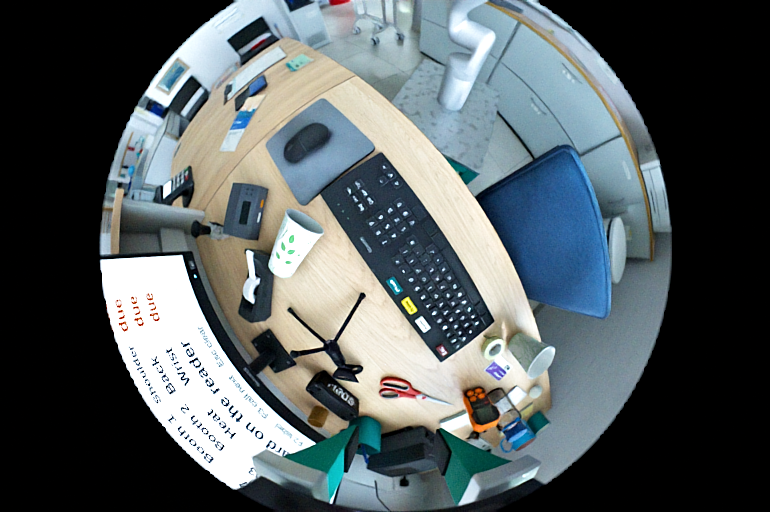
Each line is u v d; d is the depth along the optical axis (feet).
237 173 1.135
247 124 1.124
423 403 1.086
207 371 0.403
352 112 1.089
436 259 1.010
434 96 1.507
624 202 1.034
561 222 0.848
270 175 1.118
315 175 1.089
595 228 0.570
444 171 1.068
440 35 2.199
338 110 1.080
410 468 0.675
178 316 0.411
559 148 0.613
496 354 1.001
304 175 1.092
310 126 0.969
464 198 1.065
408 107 1.522
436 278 1.008
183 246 0.912
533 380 1.038
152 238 0.572
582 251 0.725
